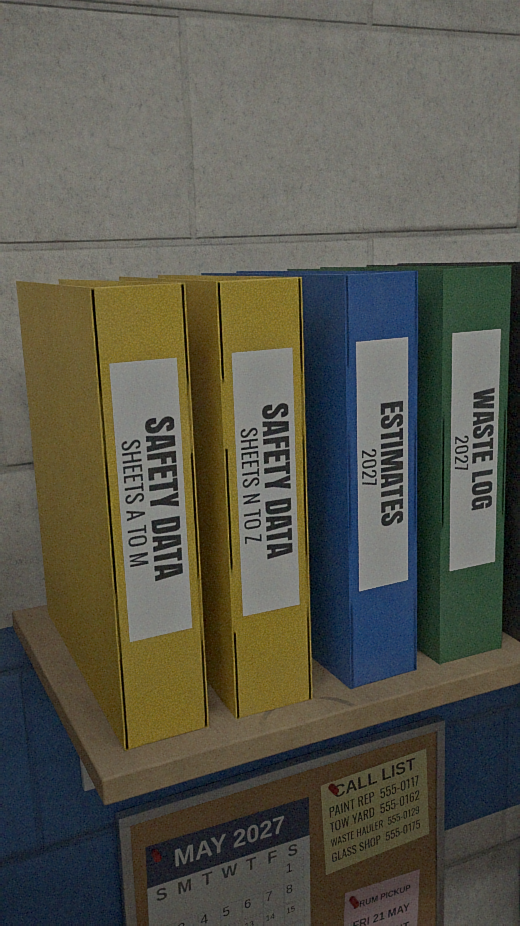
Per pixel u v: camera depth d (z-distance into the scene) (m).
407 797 1.114
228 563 0.598
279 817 1.035
